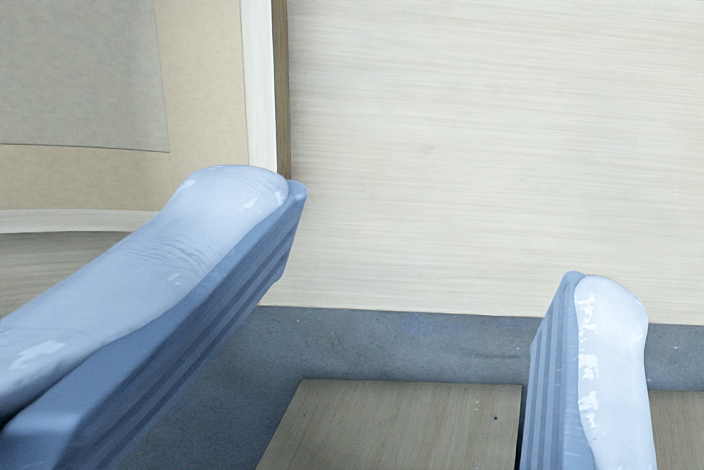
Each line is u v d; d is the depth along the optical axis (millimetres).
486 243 261
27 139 215
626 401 77
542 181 252
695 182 258
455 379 1477
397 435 1346
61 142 216
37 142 216
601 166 252
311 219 250
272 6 206
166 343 63
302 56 225
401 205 251
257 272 80
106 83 210
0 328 60
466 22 225
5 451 55
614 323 87
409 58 228
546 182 253
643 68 237
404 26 224
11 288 250
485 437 1368
